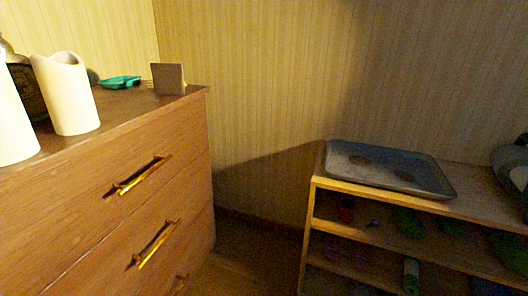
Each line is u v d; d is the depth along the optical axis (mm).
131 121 522
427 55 738
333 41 822
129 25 941
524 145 702
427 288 757
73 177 431
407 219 739
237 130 1106
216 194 1314
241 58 970
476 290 720
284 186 1124
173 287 803
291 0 823
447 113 775
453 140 797
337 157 831
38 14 666
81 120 451
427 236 732
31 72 472
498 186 690
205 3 941
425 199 636
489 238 712
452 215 596
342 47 818
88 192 463
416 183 693
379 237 727
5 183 334
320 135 965
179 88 693
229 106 1075
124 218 558
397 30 743
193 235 881
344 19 785
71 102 432
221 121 1121
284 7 840
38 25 669
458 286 765
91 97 468
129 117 538
